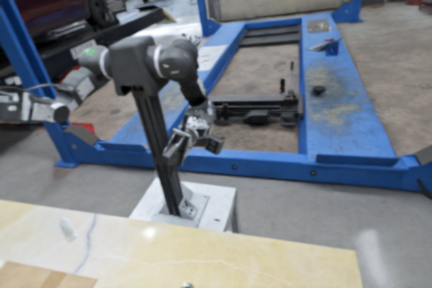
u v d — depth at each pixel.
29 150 2.976
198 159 2.081
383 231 1.489
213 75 3.732
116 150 2.284
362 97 2.357
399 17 5.029
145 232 0.751
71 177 2.410
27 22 3.313
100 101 3.891
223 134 2.602
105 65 0.850
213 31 6.229
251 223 1.677
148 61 0.789
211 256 0.656
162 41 6.687
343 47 3.530
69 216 0.854
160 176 1.089
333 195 1.757
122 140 2.410
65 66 3.676
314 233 1.548
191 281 0.611
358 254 1.404
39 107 0.728
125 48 0.777
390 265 1.332
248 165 1.961
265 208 1.758
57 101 0.833
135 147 2.161
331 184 1.839
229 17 7.433
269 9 7.022
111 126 3.147
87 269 0.682
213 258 0.650
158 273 0.641
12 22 2.065
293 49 4.456
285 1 6.813
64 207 2.087
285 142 2.330
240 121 2.757
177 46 0.765
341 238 1.495
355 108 2.224
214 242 0.687
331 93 2.513
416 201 1.616
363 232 1.503
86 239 0.764
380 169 1.624
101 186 2.232
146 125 0.967
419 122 2.259
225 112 2.630
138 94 0.888
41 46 4.355
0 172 2.683
